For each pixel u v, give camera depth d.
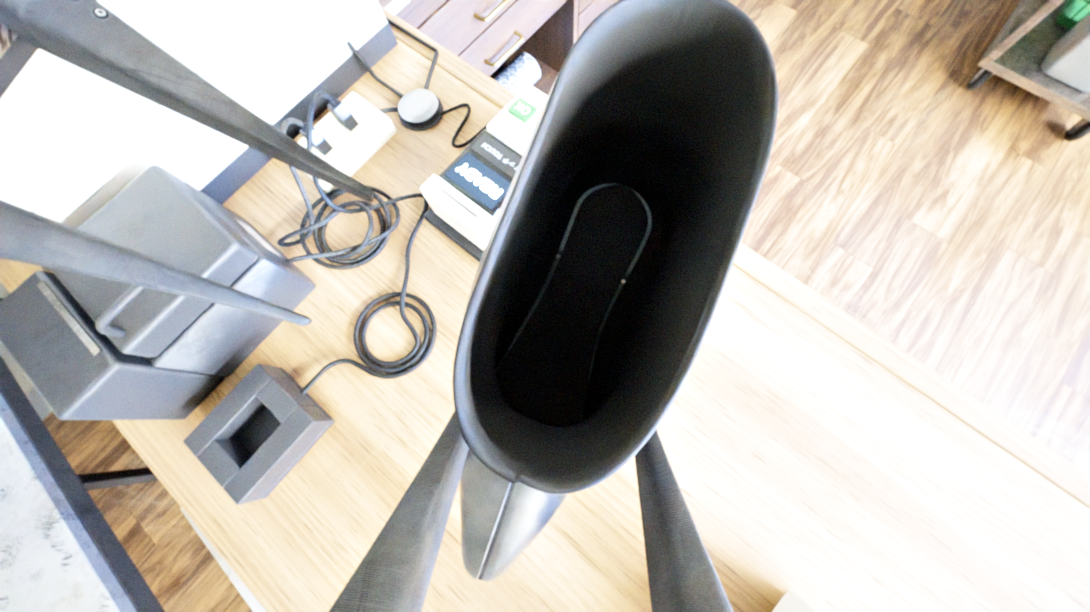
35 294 0.369
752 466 0.412
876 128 1.521
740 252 0.473
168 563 1.244
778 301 0.456
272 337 0.475
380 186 0.523
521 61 1.449
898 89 1.562
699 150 0.133
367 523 0.416
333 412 0.448
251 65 0.457
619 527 0.403
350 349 0.467
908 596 0.375
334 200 0.521
